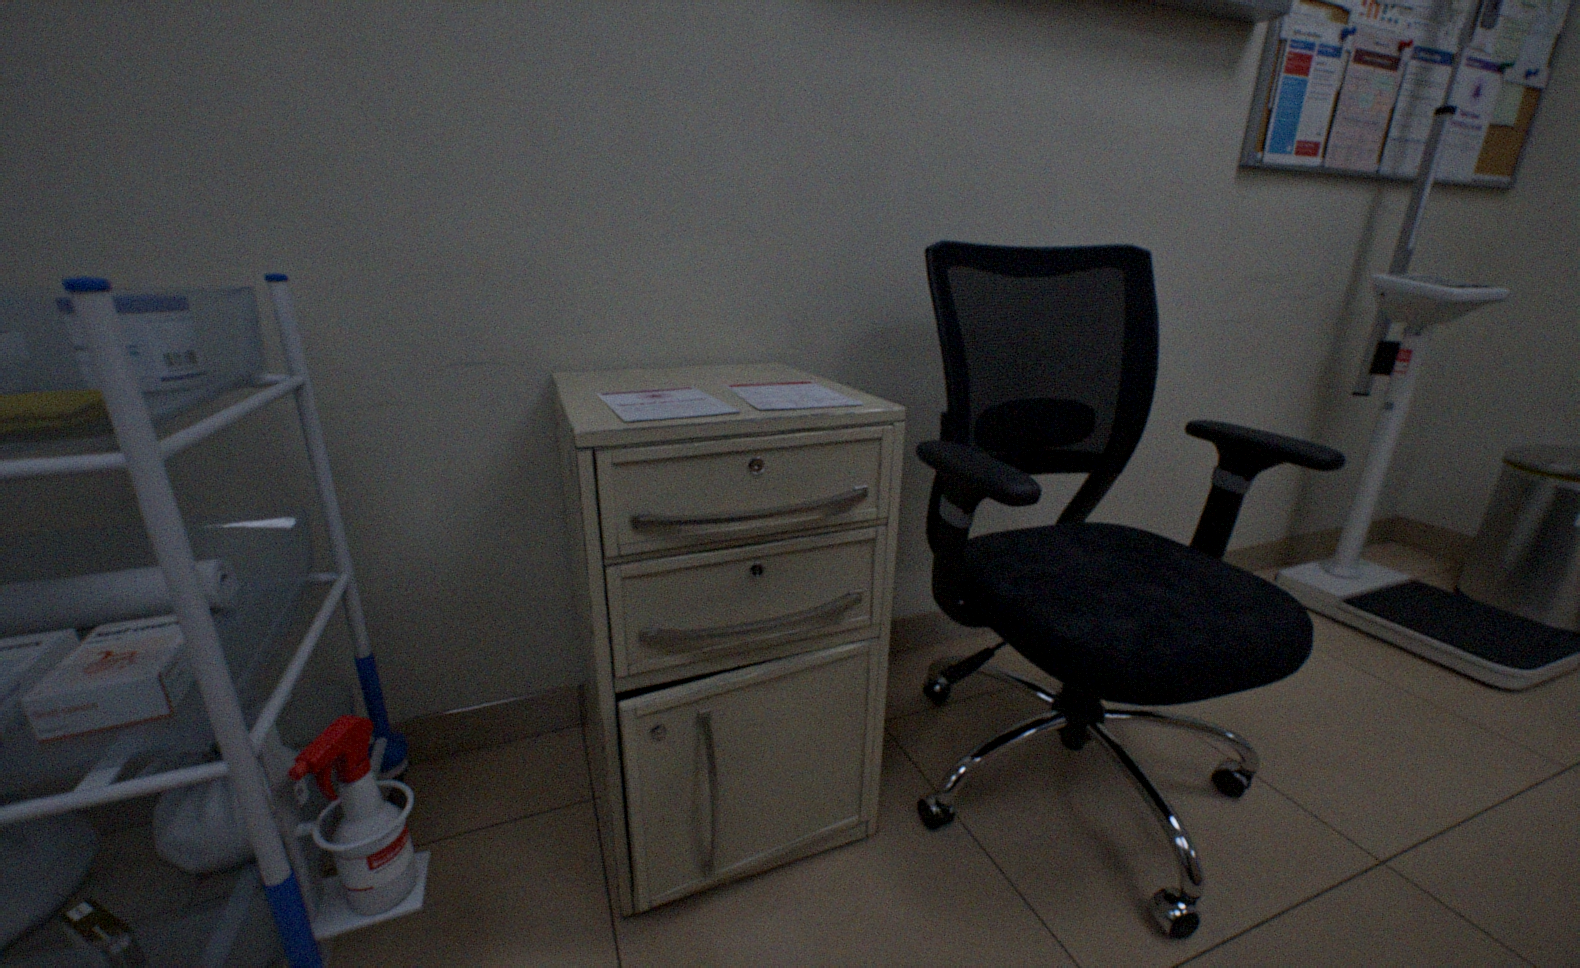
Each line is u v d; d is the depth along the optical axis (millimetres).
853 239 1272
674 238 1151
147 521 522
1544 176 1903
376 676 1050
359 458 1077
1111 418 1255
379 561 1137
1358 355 1958
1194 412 1774
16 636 705
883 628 965
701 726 871
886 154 1244
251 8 869
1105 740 1106
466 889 1010
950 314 1118
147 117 865
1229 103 1500
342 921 714
